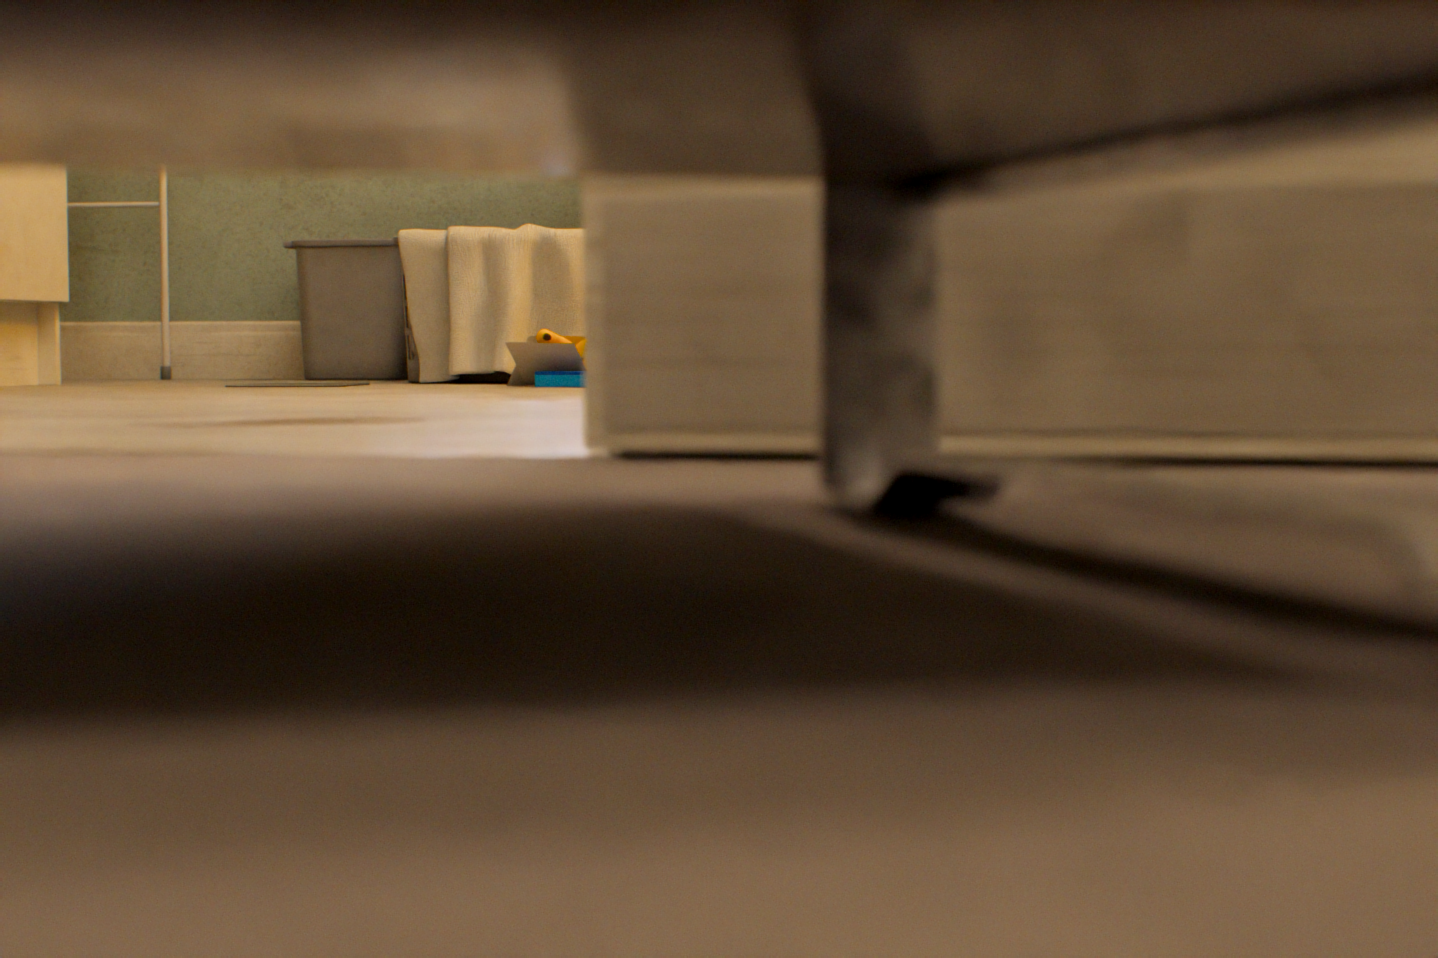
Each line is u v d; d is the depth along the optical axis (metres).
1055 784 0.421
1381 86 0.681
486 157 0.933
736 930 0.318
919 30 0.553
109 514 1.085
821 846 0.370
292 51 0.588
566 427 2.145
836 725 0.486
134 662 0.585
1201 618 0.668
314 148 0.886
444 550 0.893
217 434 2.016
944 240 1.462
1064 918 0.324
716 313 1.507
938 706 0.510
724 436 1.511
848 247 1.095
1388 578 0.776
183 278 4.957
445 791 0.417
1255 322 1.410
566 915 0.327
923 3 0.508
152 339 4.958
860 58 0.607
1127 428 1.436
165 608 0.703
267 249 4.932
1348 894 0.337
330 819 0.393
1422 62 0.621
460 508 1.115
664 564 0.834
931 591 0.742
